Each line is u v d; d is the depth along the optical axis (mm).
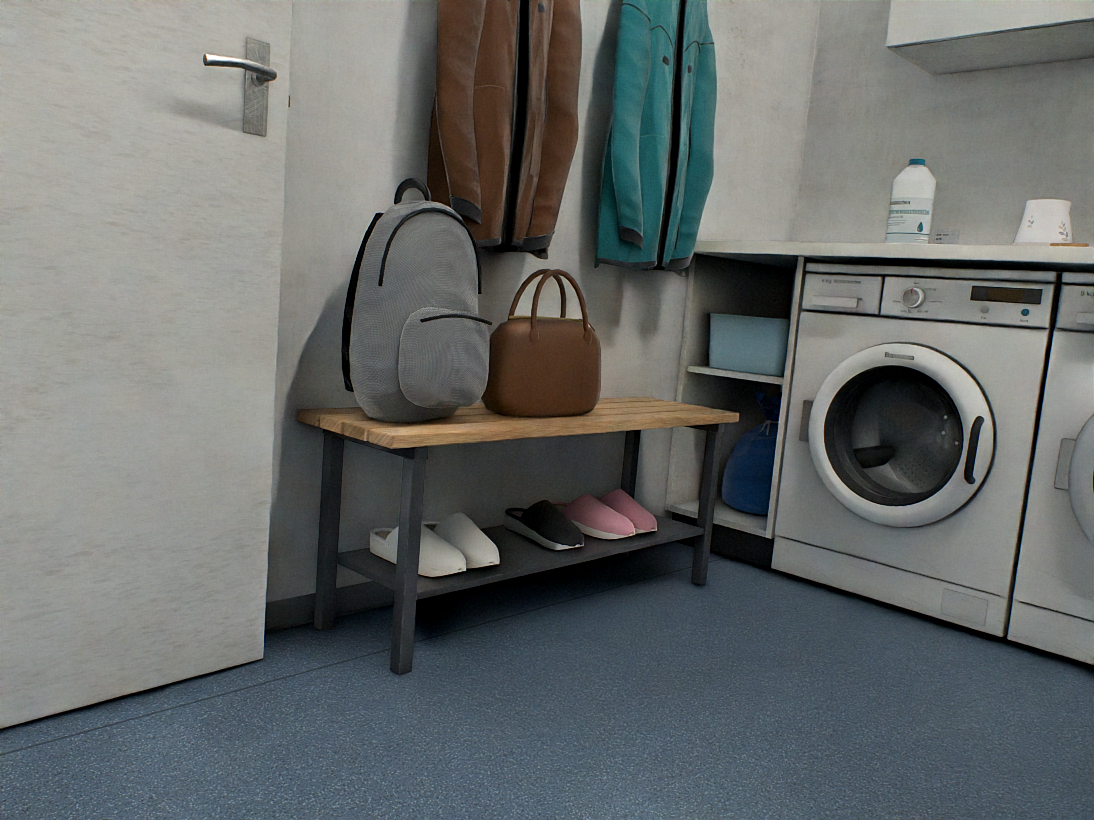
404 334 1607
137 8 1320
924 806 1337
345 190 1773
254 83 1462
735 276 2760
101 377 1358
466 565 1790
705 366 2685
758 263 2843
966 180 2620
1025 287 1986
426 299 1654
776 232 2935
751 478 2626
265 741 1367
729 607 2165
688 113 2296
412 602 1632
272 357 1567
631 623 2002
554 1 1932
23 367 1277
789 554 2421
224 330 1494
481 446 2136
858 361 2217
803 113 2946
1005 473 2033
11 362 1265
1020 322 1995
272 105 1498
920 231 2500
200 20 1390
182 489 1480
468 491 2127
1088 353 1910
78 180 1295
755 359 2526
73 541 1363
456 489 2099
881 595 2247
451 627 1890
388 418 1664
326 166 1736
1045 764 1500
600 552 2012
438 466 2050
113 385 1373
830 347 2317
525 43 1981
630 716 1550
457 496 2105
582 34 2175
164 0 1346
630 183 2170
